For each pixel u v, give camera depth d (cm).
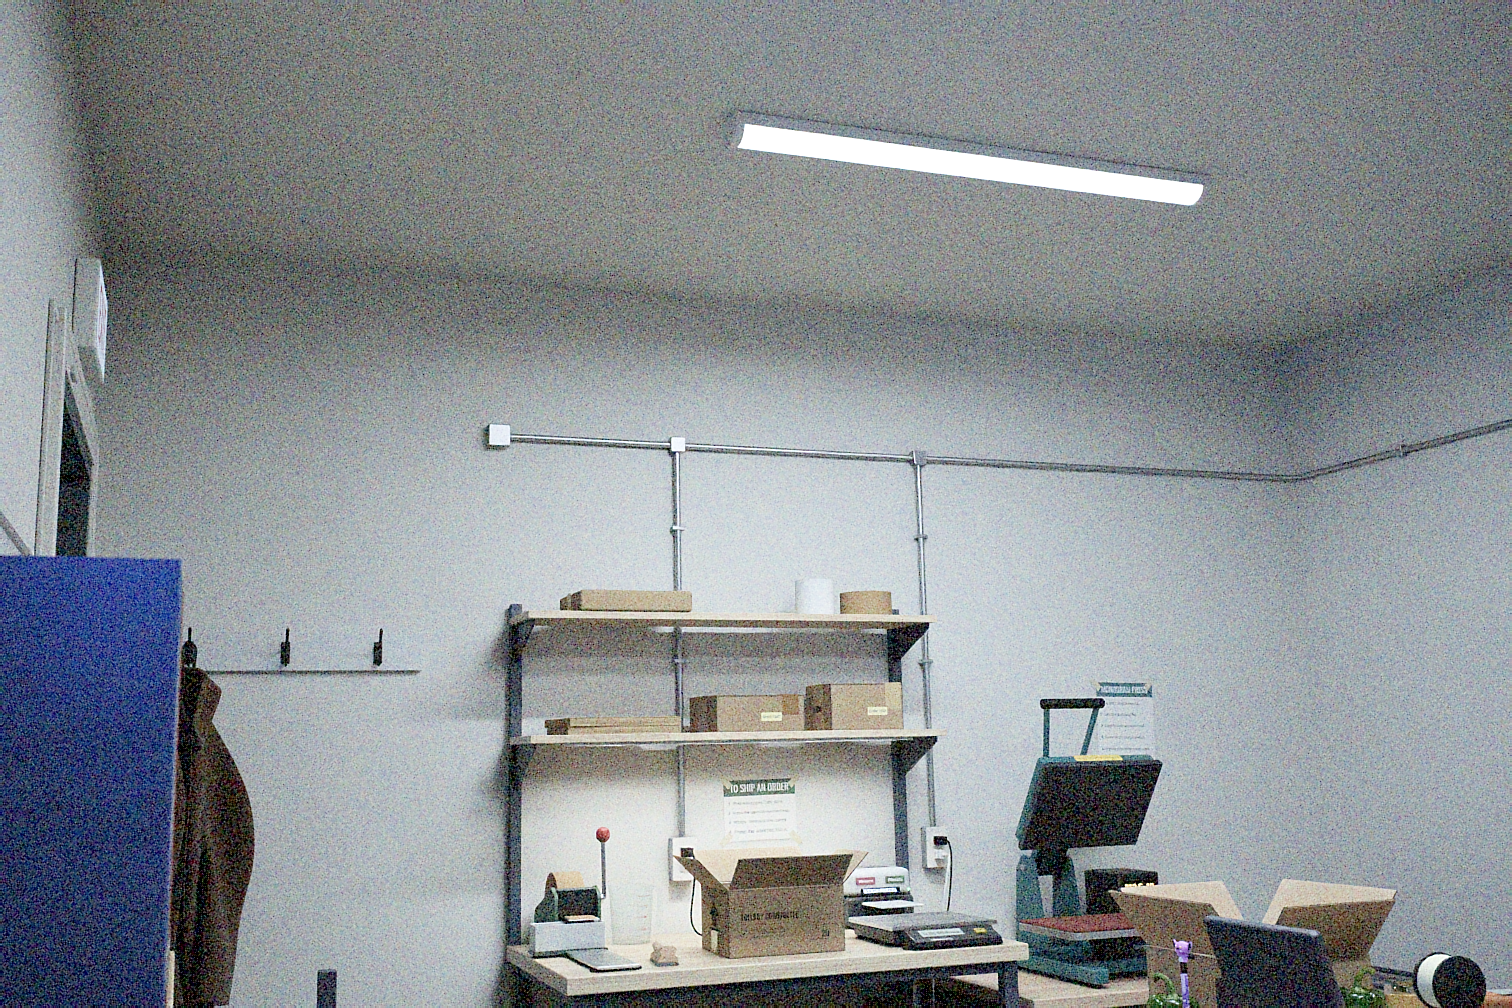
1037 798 410.8
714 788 423.2
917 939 366.1
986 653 460.7
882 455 456.6
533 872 401.7
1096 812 420.1
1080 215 382.4
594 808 410.3
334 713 390.5
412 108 311.1
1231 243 406.5
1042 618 469.7
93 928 87.5
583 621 398.9
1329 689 494.4
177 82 297.0
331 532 397.8
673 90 305.4
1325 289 449.8
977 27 281.6
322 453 400.3
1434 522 455.3
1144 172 350.2
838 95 309.4
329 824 385.6
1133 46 290.7
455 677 402.9
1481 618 437.5
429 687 400.1
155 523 382.8
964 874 445.9
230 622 385.2
